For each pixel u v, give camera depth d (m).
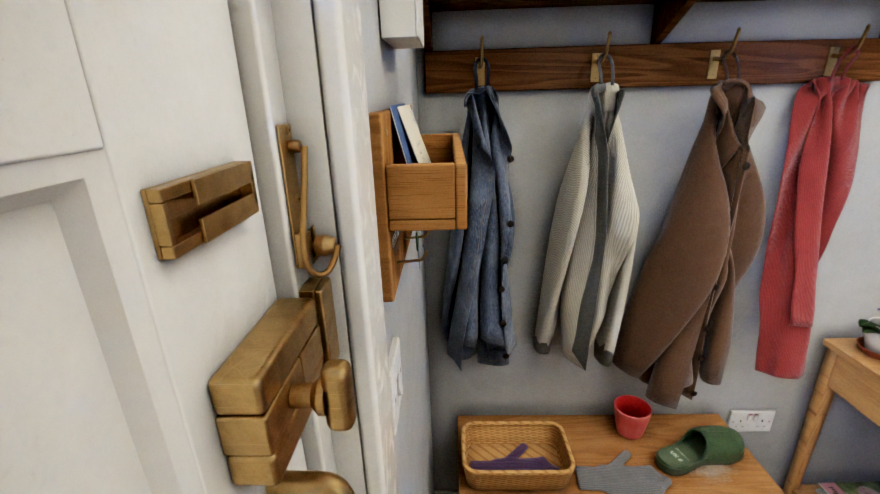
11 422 0.115
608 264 1.113
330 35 0.254
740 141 0.984
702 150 1.022
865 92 1.062
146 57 0.162
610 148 1.038
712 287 1.053
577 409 1.445
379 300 0.366
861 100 1.070
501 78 1.085
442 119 1.142
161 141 0.171
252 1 0.228
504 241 1.071
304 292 0.287
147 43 0.163
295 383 0.235
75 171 0.134
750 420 1.425
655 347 1.181
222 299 0.214
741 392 1.402
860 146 1.129
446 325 1.277
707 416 1.393
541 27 1.060
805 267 1.113
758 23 1.040
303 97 0.267
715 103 0.996
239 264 0.232
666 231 1.112
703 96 1.101
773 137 1.129
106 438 0.154
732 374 1.380
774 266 1.171
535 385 1.418
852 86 1.040
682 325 1.120
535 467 1.208
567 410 1.448
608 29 1.056
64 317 0.139
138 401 0.165
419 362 1.004
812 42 1.032
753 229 1.113
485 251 1.099
